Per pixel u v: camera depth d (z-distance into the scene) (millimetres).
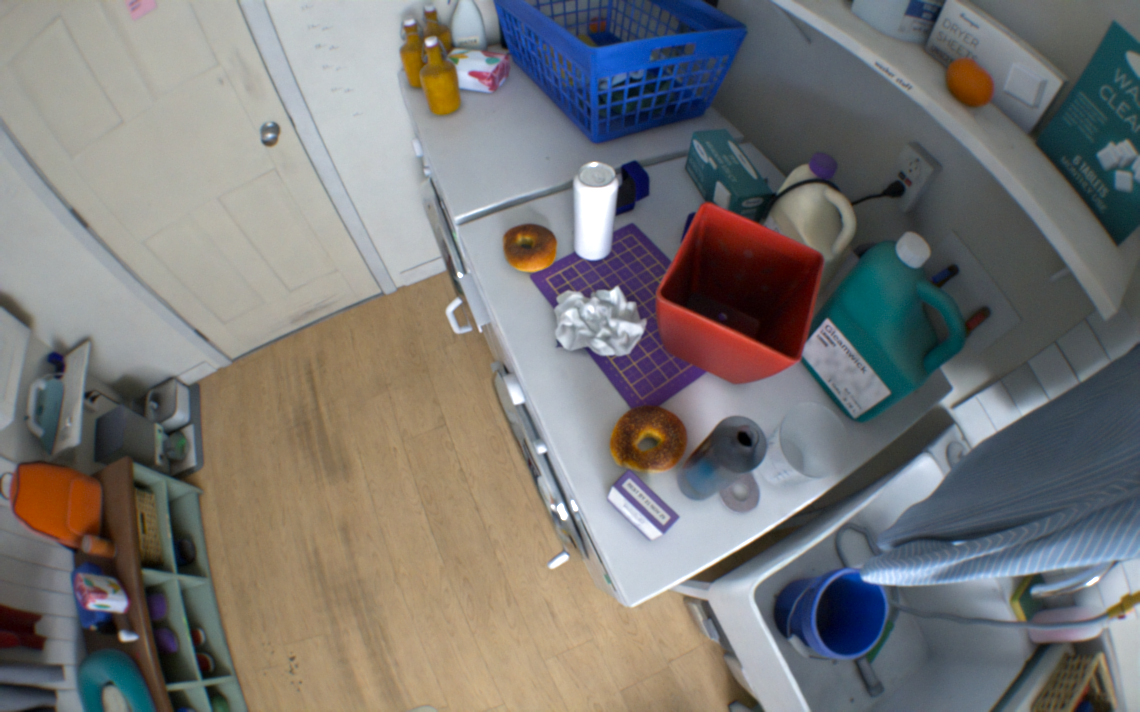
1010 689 480
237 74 891
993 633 589
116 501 994
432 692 1201
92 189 833
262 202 1265
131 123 788
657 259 767
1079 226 287
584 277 747
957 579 332
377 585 1364
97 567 857
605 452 615
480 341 1811
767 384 662
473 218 838
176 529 1328
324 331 1831
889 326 497
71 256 918
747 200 732
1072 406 382
